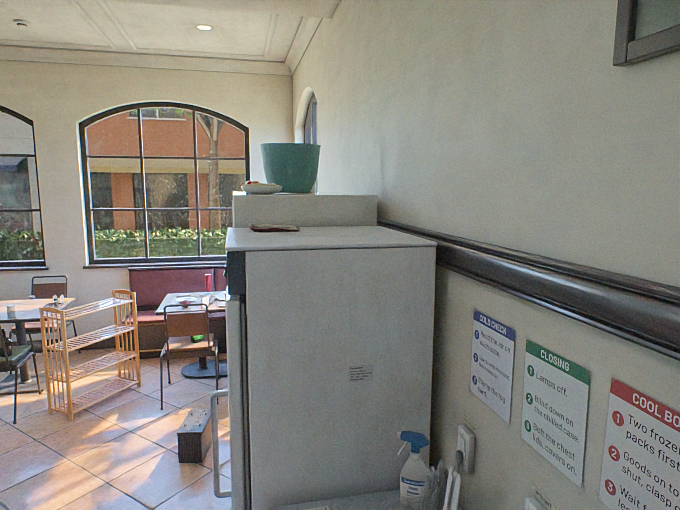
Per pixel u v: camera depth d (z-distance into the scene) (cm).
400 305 149.6
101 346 534.4
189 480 297.2
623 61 80.1
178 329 390.5
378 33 221.1
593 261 91.5
